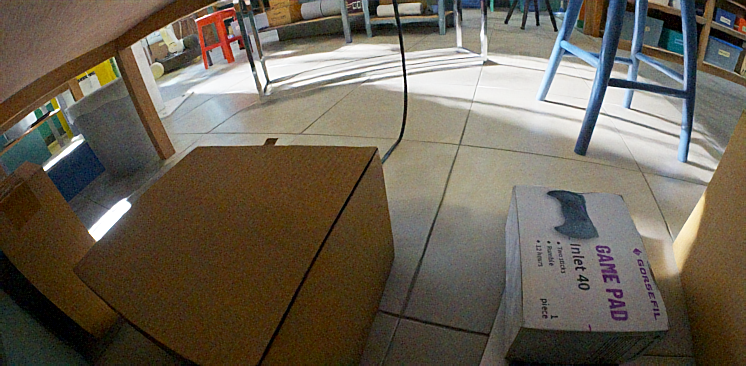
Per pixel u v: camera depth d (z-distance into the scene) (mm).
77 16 176
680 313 260
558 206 278
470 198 478
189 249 206
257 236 211
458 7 1141
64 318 328
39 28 129
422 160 577
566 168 516
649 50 1392
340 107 846
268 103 984
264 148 322
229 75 1602
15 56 138
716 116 695
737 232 191
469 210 456
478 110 741
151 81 1144
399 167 566
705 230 255
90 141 609
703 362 193
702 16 1143
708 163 486
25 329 157
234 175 285
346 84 1023
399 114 759
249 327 153
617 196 281
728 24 976
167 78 2434
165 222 237
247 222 225
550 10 1784
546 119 679
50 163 603
